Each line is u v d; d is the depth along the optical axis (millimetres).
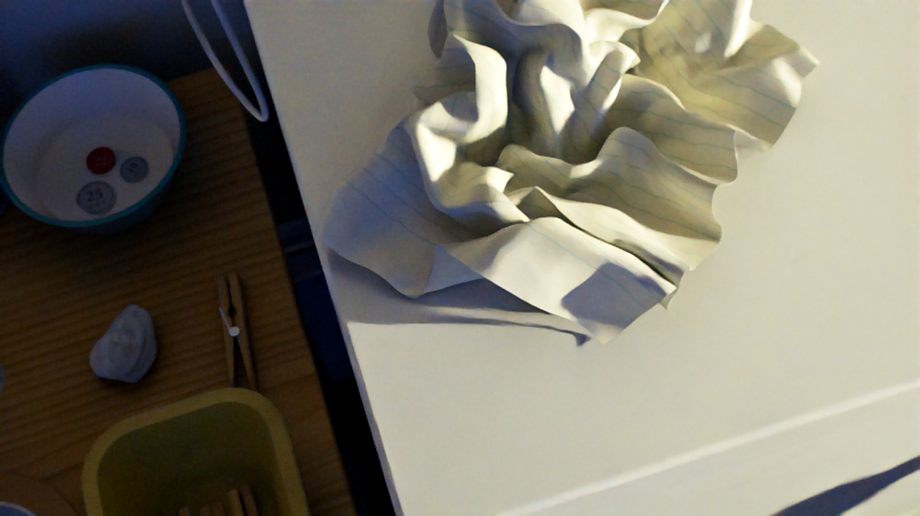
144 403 867
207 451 816
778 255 535
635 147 545
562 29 538
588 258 510
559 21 529
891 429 585
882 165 548
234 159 939
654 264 512
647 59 575
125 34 971
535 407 517
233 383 856
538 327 531
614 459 505
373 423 520
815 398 508
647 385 517
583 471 504
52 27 947
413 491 507
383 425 519
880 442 594
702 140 529
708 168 533
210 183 932
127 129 938
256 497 829
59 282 910
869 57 570
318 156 573
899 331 517
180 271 905
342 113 581
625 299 518
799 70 553
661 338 524
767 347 519
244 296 893
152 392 869
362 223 548
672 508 587
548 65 543
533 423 514
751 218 543
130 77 918
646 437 508
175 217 923
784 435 510
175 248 913
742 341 521
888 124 555
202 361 875
